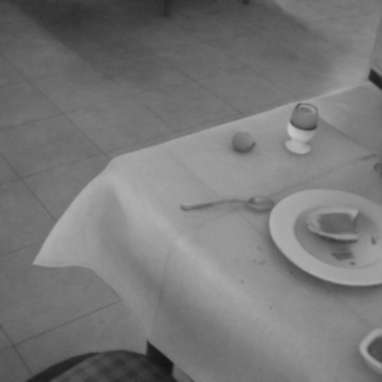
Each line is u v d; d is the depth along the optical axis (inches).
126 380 38.41
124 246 38.50
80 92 106.14
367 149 42.59
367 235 34.57
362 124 45.46
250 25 138.45
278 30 137.83
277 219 34.24
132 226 37.23
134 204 36.55
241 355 31.86
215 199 36.47
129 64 116.46
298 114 39.82
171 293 35.18
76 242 41.75
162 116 102.12
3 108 99.77
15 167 87.20
